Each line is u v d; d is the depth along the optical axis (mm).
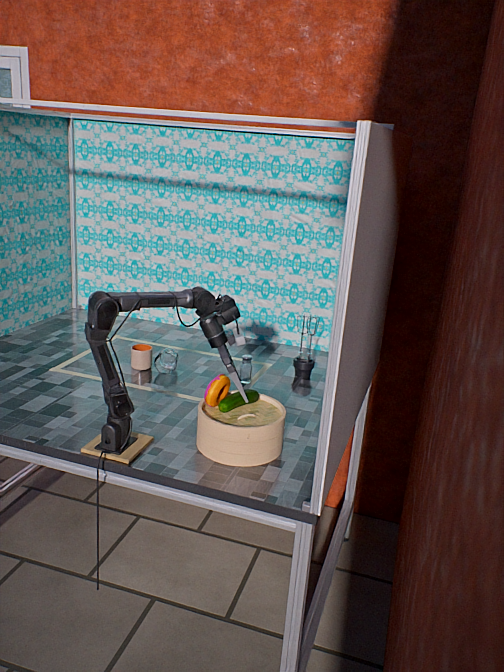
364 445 2889
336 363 1323
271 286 2600
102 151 2680
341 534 2470
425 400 2185
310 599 2413
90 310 1563
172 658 2098
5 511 2813
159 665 2068
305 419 1942
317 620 2018
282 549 2692
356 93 2462
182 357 2401
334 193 2405
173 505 2948
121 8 2654
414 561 1319
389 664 1715
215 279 2676
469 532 570
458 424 839
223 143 2494
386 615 2363
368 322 1811
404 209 2531
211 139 2505
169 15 2600
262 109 2592
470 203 1455
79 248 2858
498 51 1413
